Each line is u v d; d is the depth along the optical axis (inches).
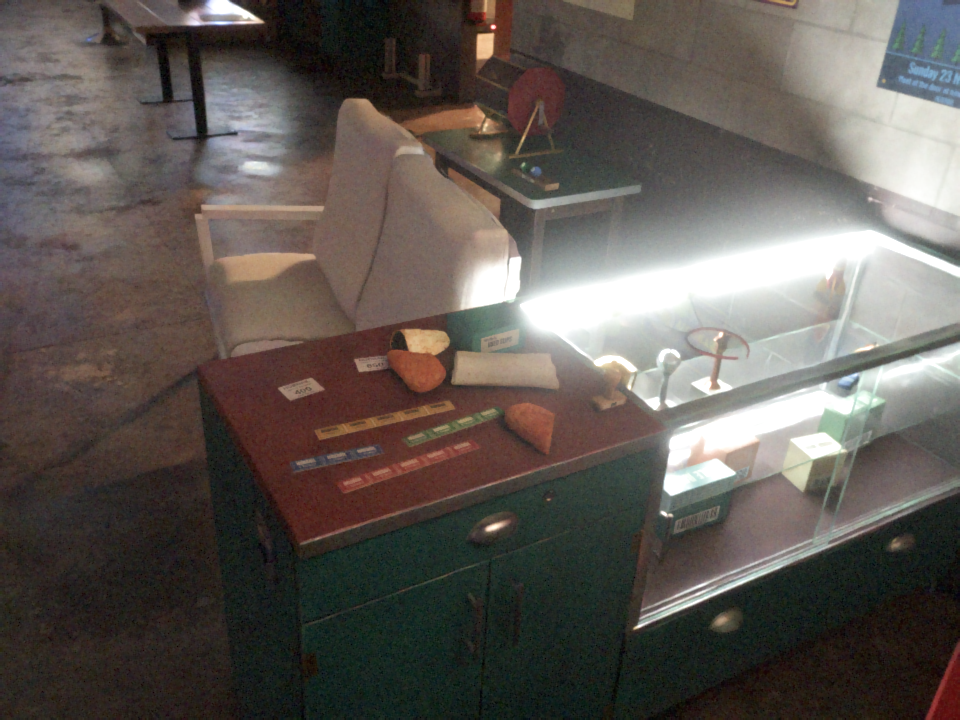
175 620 95.48
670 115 127.90
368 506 54.74
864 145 101.81
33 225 185.03
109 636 93.26
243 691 81.16
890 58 96.96
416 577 59.05
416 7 300.11
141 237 182.74
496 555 62.30
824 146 106.45
